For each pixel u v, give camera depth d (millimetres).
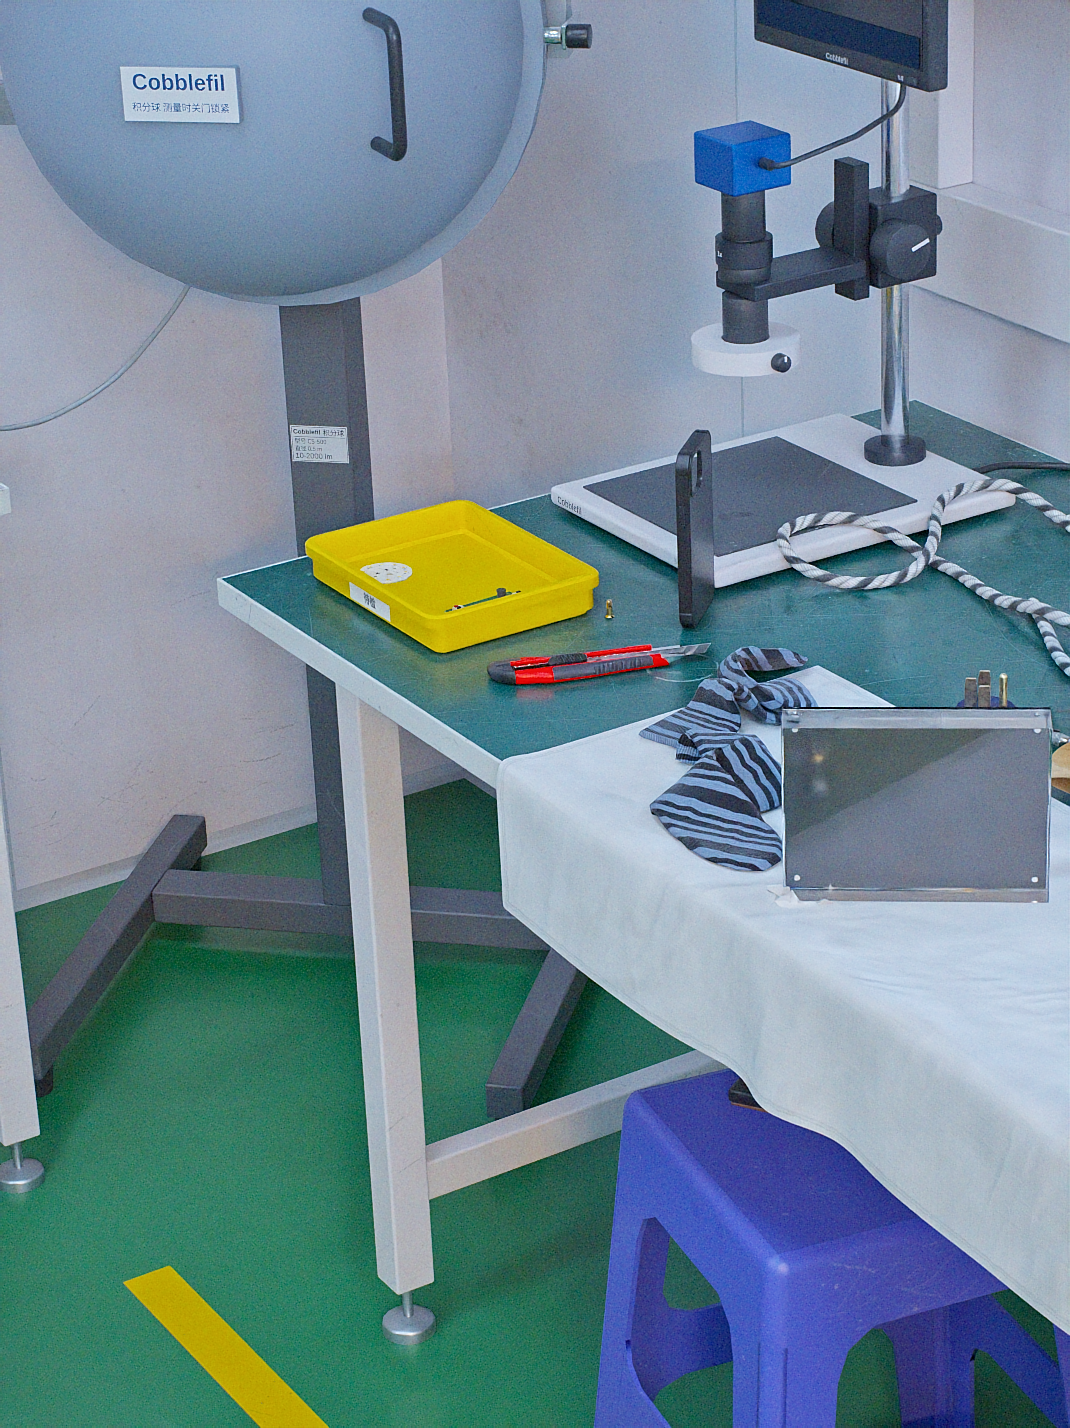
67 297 3864
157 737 4116
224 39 3158
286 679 4186
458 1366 3194
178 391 3978
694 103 3562
